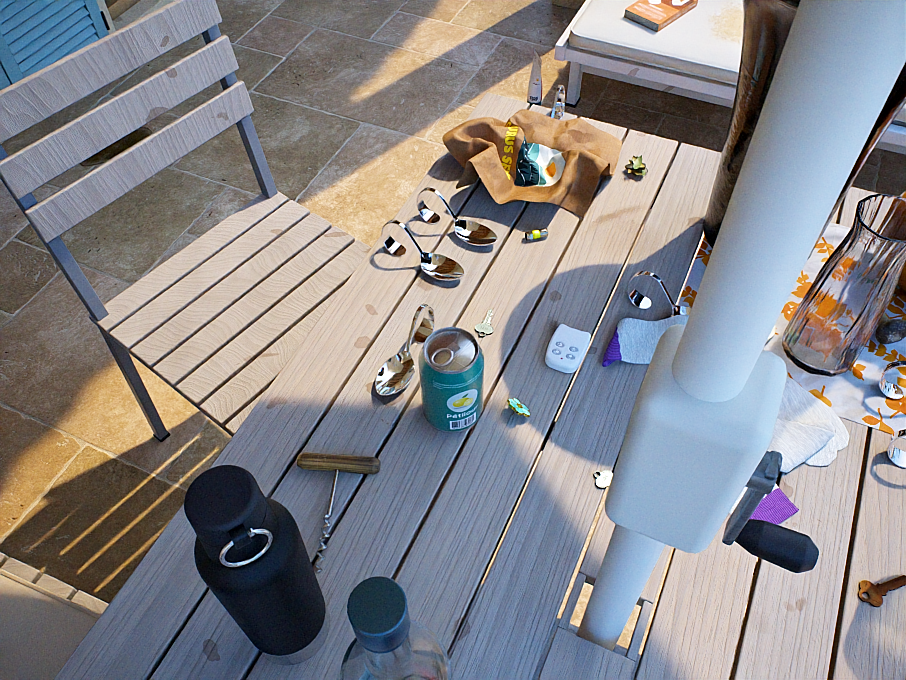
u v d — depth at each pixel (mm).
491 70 2535
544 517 766
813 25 245
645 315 923
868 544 743
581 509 770
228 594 536
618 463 457
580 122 1109
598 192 1059
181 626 710
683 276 961
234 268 1379
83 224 2113
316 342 906
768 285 325
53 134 1112
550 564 736
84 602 1009
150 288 1348
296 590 577
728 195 914
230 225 1443
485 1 2805
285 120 2387
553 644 690
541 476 794
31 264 2023
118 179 1216
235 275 1364
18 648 936
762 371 407
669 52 1966
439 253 992
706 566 732
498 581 727
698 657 682
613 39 2006
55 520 1574
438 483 791
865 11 231
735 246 320
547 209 1040
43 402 1754
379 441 822
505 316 926
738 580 724
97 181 1190
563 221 1025
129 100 1179
